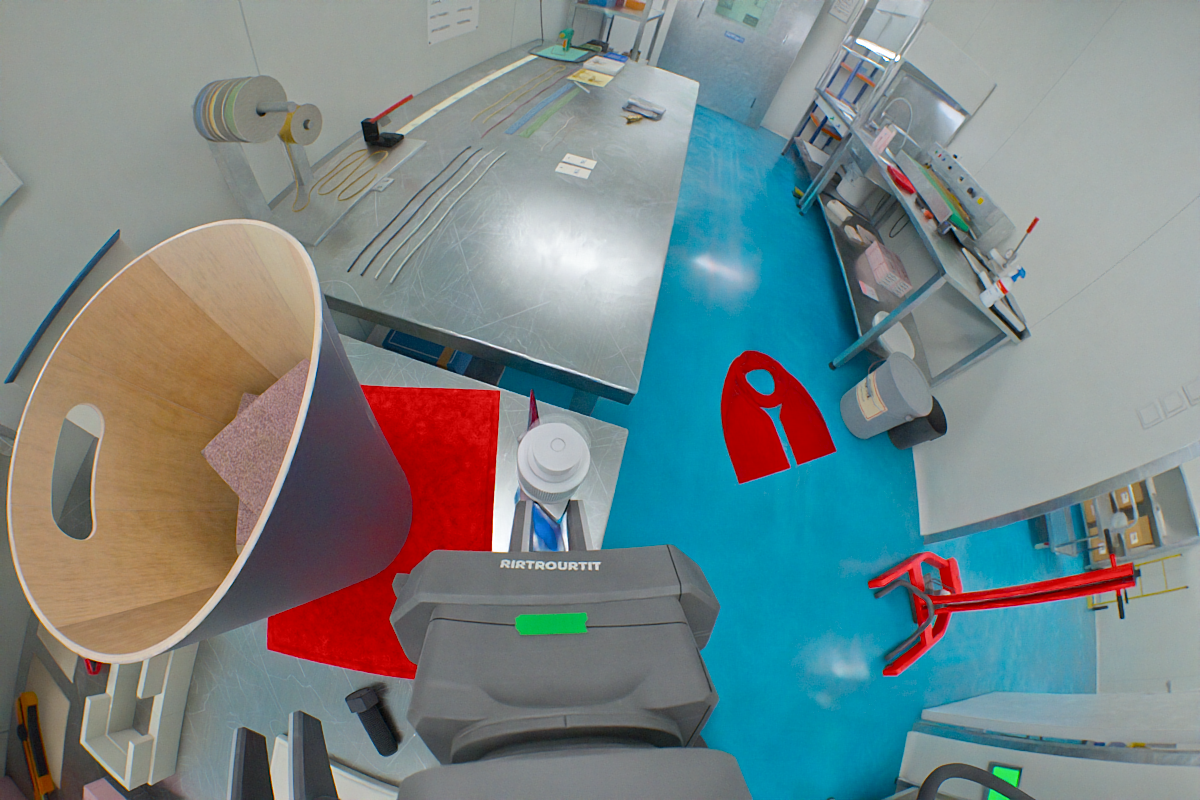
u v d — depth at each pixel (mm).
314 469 116
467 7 706
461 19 720
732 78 2831
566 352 477
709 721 895
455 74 859
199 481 186
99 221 175
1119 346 582
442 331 451
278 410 186
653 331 1534
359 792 185
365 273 461
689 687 76
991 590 855
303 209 481
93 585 61
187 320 153
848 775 819
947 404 1498
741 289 1810
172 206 285
